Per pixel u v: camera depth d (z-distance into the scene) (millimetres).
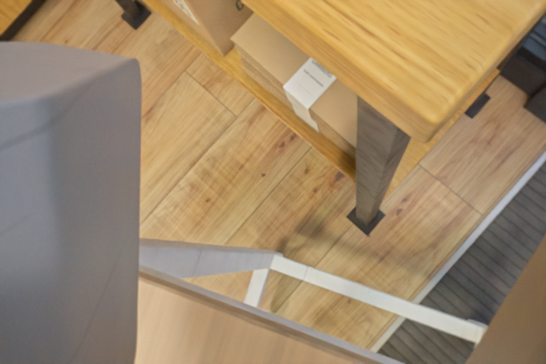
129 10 1117
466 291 922
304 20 155
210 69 1106
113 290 62
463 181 963
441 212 959
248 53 742
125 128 55
